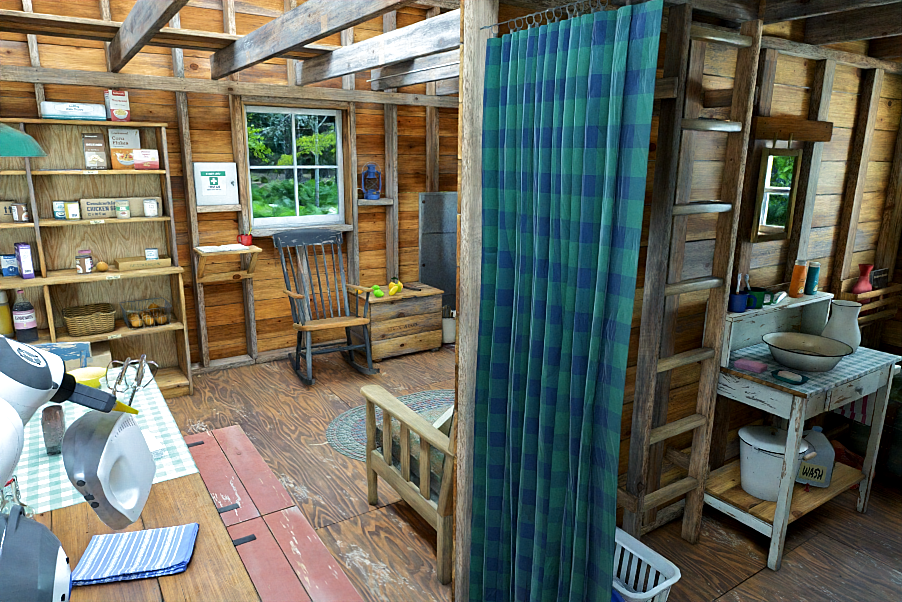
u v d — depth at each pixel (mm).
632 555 2365
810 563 2493
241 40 3453
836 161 3060
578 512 1559
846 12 2496
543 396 1595
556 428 1561
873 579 2402
